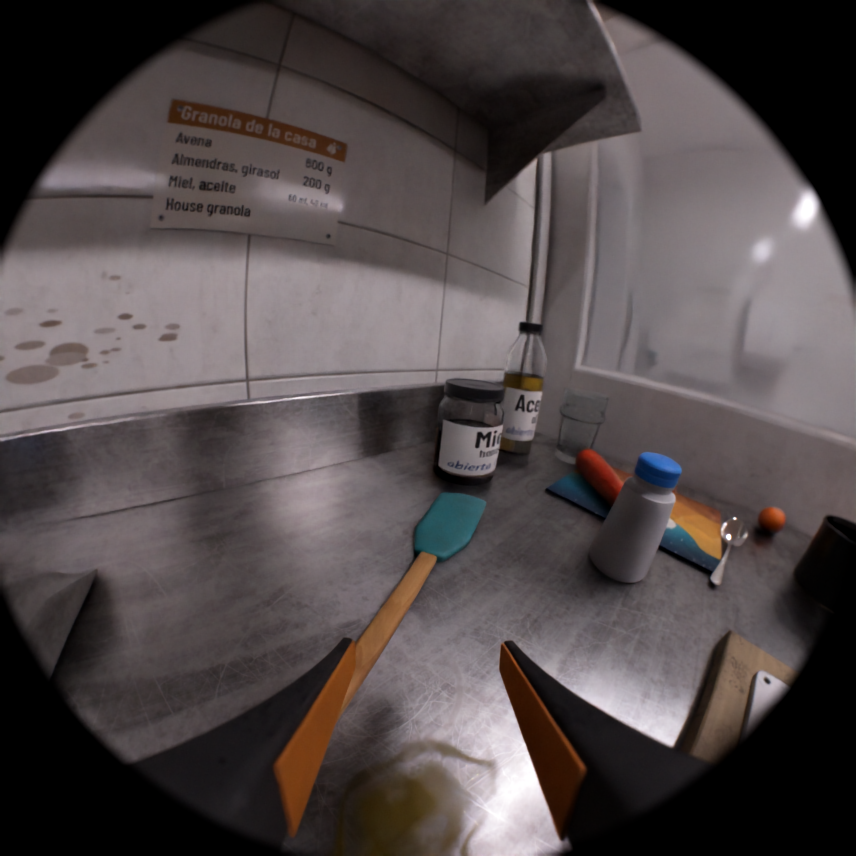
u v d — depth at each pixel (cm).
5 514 10.9
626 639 13.7
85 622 9.1
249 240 24.0
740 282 30.3
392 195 32.4
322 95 21.2
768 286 26.5
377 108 25.8
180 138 14.9
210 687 9.3
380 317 37.7
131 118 11.2
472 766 7.7
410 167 32.3
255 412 28.1
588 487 34.7
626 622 15.0
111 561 14.2
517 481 36.4
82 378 16.6
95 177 11.7
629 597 17.2
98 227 13.7
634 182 40.2
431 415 46.2
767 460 29.8
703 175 29.2
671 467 16.8
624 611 16.0
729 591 15.3
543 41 16.6
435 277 41.6
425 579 19.2
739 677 7.7
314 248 28.9
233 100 16.2
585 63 18.1
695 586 16.9
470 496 30.0
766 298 27.3
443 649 14.2
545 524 27.3
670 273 40.5
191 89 13.1
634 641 13.4
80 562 12.8
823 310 19.6
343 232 30.3
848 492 17.7
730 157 24.0
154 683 8.2
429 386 44.1
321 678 5.3
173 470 23.3
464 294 46.7
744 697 6.5
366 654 12.7
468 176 39.0
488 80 25.1
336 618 15.7
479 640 14.9
